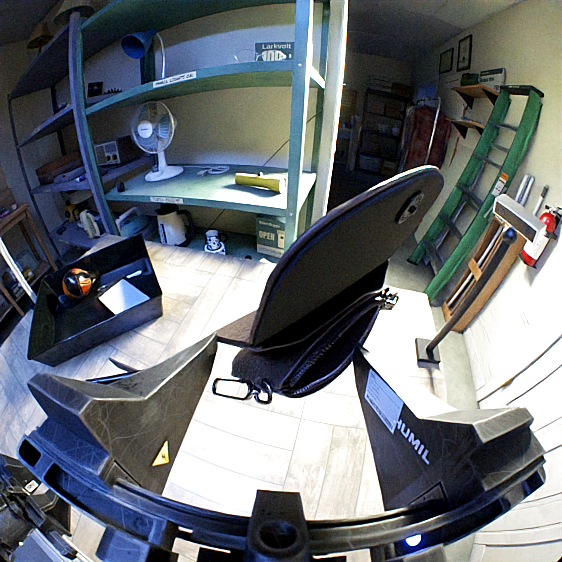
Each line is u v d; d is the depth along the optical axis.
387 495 0.054
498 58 0.652
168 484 0.230
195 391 0.086
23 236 1.335
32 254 1.491
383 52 2.632
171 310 0.502
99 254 0.550
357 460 0.279
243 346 0.080
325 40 0.552
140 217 1.200
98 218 1.351
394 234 0.077
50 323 0.401
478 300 1.161
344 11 0.443
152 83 0.442
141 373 0.066
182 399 0.075
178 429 0.071
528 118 0.563
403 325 0.492
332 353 0.127
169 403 0.066
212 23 0.557
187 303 0.522
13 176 1.025
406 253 2.124
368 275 0.130
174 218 1.043
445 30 1.089
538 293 0.686
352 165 4.329
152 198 0.726
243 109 0.836
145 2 0.284
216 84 0.585
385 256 0.102
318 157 0.875
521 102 0.628
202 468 0.262
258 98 0.790
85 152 0.648
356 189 3.457
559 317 0.509
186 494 0.223
